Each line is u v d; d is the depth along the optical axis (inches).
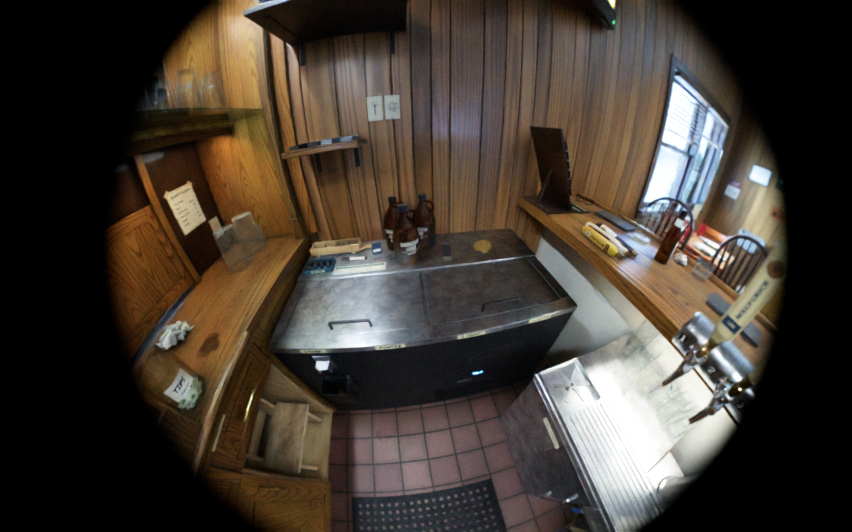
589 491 10.61
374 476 28.19
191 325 16.97
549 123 38.07
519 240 45.35
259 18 11.67
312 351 22.72
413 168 38.90
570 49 29.04
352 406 36.24
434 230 47.36
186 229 23.01
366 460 30.92
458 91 32.29
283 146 29.93
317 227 40.33
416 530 19.21
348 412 40.09
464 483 27.85
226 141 25.60
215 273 27.12
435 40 26.41
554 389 21.22
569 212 38.05
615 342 25.85
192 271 23.02
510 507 22.72
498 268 37.71
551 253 50.54
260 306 22.39
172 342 12.88
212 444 8.07
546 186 38.86
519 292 32.25
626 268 22.57
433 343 26.02
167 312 16.93
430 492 26.17
